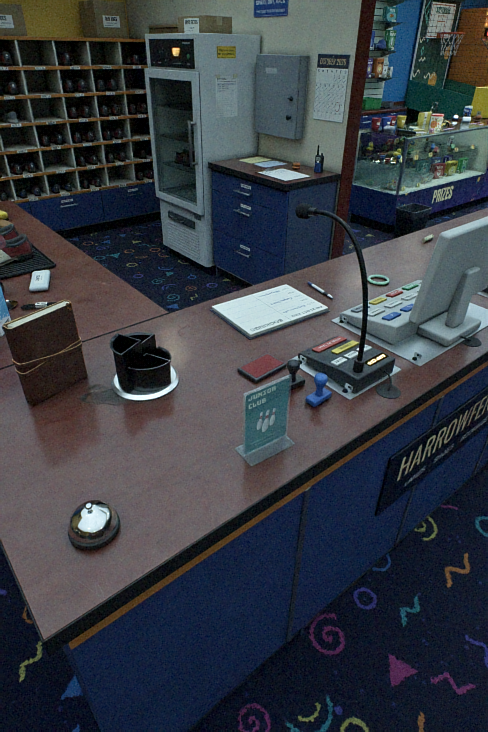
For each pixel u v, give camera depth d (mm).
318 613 1568
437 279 1166
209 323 1402
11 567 741
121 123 4557
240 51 3185
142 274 3927
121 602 722
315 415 1056
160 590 833
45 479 891
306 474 925
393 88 7044
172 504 846
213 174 3406
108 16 4017
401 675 1433
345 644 1505
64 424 1021
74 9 4102
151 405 1078
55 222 4429
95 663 806
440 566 1737
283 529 1040
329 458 959
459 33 6747
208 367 1209
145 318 1423
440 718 1341
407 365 1228
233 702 1368
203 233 3699
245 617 1124
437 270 1140
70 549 768
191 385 1144
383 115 6438
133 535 791
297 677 1424
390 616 1581
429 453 1432
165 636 918
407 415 1195
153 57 3403
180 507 841
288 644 1503
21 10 3610
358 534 1376
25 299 1519
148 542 780
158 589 822
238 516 831
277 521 1004
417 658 1473
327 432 1010
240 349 1283
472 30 7155
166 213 4039
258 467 923
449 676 1432
